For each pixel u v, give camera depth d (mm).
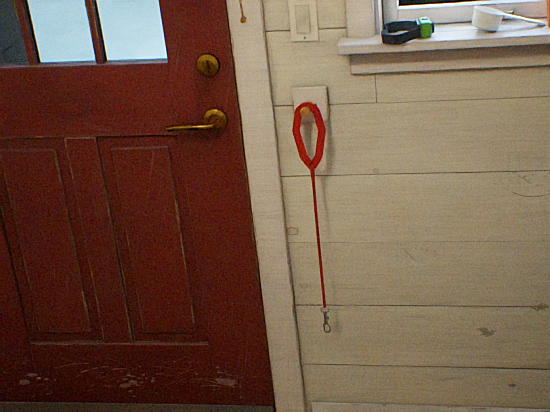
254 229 3058
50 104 3009
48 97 3001
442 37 2677
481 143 2833
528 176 2847
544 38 2614
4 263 3260
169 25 2850
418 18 2783
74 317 3305
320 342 3180
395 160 2895
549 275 2958
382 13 2801
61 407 3449
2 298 3316
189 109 2941
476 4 2744
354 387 3225
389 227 2980
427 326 3093
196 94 2919
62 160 3091
